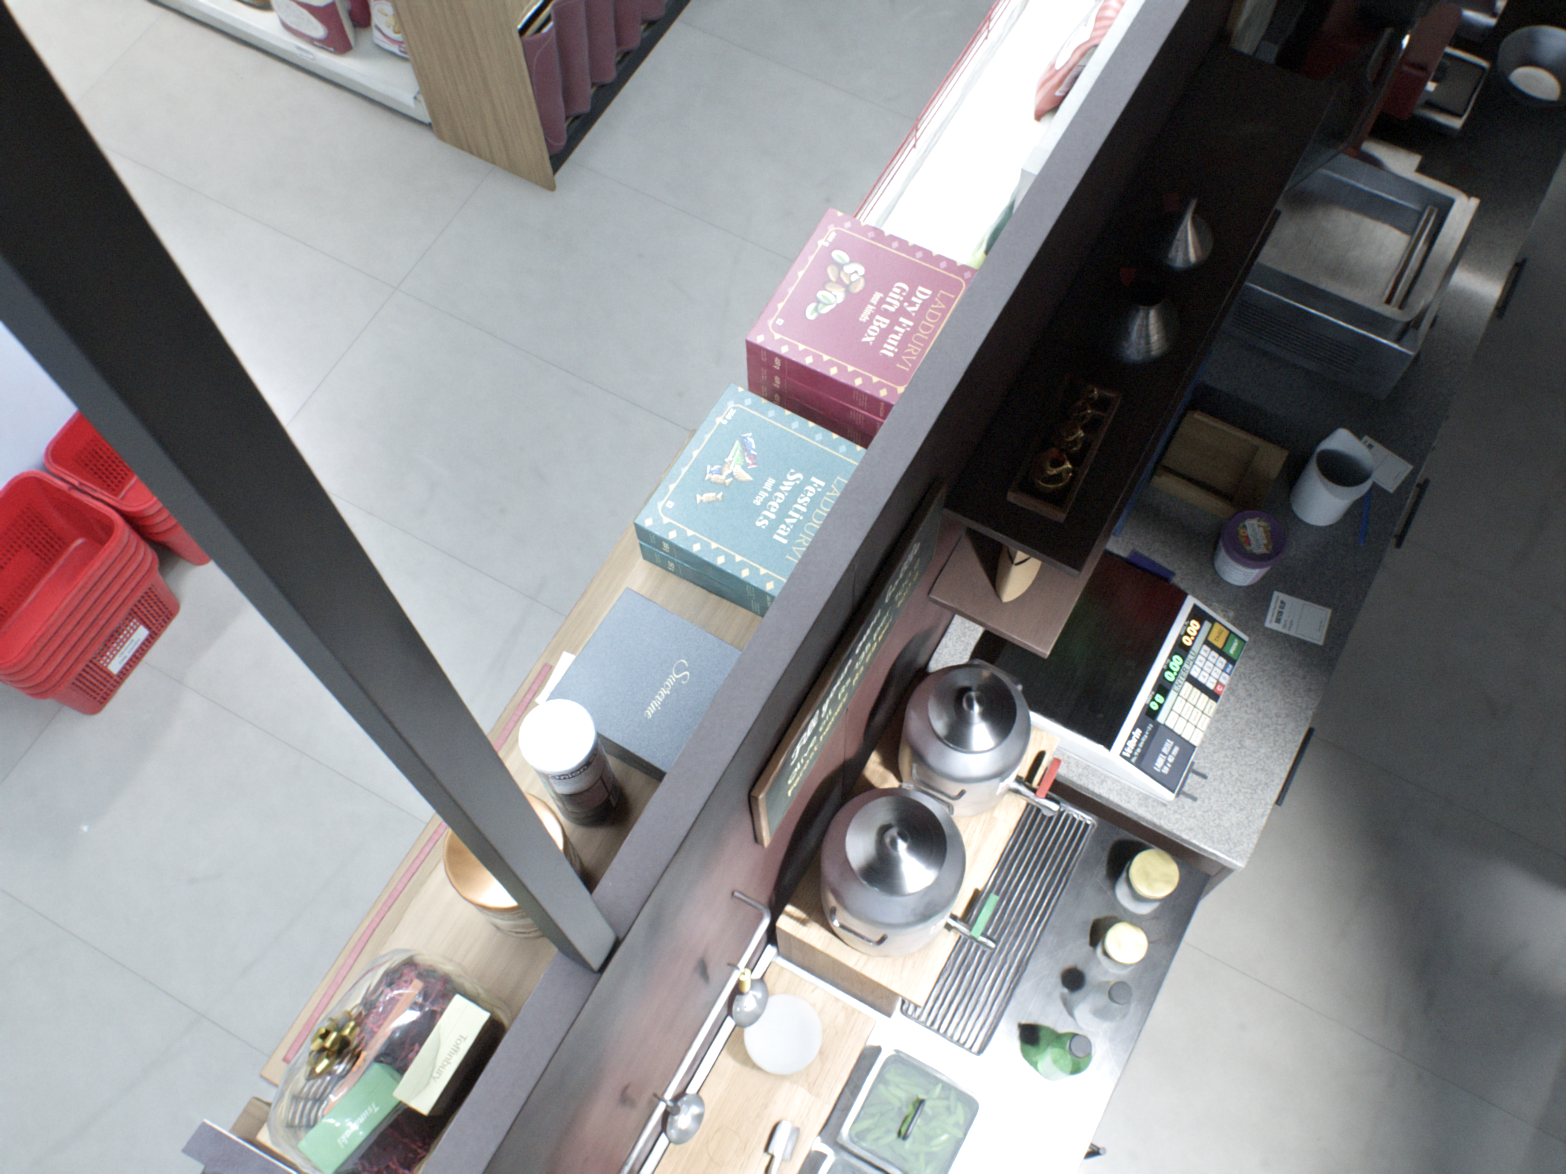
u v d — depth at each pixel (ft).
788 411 6.051
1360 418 9.312
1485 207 9.953
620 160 13.857
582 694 5.618
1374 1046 10.644
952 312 5.551
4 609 11.339
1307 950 10.917
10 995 10.853
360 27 13.911
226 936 11.011
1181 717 8.296
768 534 5.829
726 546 5.810
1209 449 9.081
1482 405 12.745
